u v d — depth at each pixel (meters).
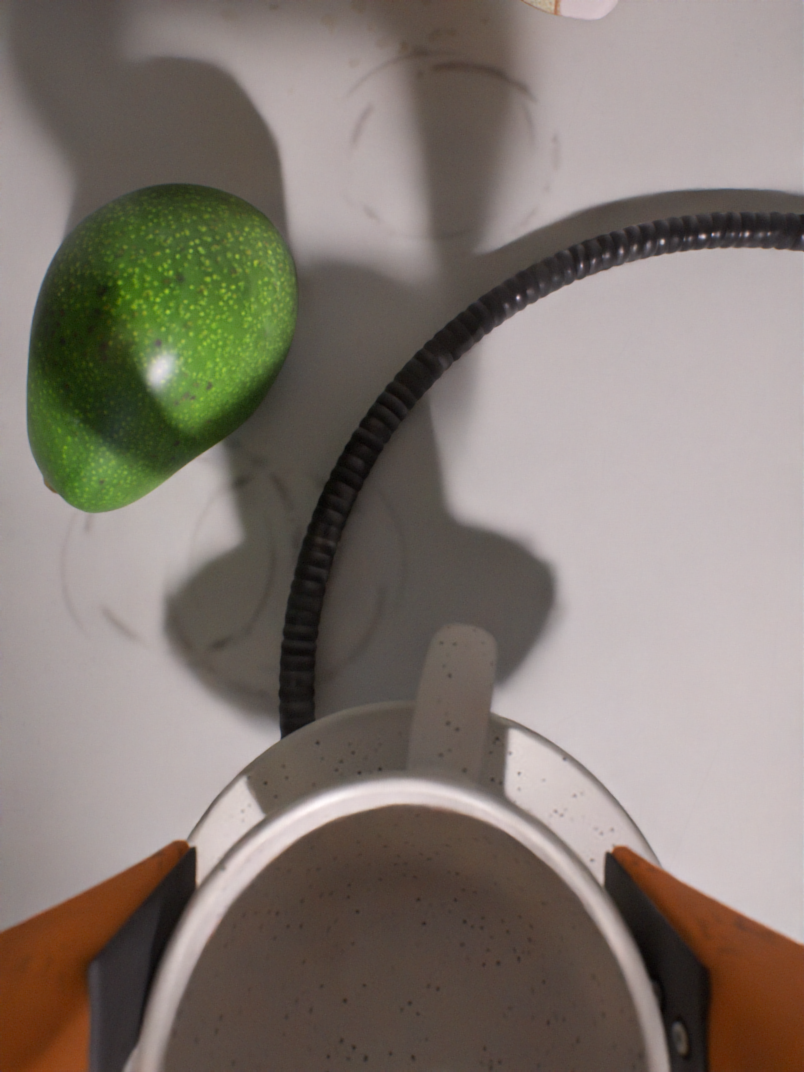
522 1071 0.118
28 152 0.213
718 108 0.203
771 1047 0.063
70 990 0.072
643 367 0.193
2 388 0.203
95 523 0.196
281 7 0.215
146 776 0.186
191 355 0.148
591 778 0.141
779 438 0.189
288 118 0.210
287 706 0.176
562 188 0.202
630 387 0.193
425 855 0.132
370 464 0.186
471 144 0.205
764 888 0.174
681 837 0.177
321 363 0.199
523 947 0.126
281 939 0.121
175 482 0.196
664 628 0.184
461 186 0.204
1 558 0.196
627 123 0.204
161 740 0.187
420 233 0.202
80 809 0.185
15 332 0.205
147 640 0.191
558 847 0.091
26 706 0.190
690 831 0.177
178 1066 0.089
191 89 0.213
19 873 0.184
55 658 0.191
